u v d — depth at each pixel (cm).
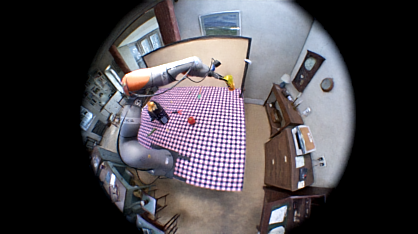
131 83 21.9
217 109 96.9
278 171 81.1
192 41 65.7
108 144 125.4
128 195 35.7
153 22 63.5
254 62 123.5
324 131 45.7
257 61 120.1
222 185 51.8
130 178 74.3
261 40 84.1
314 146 52.4
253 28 70.5
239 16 57.6
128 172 82.3
